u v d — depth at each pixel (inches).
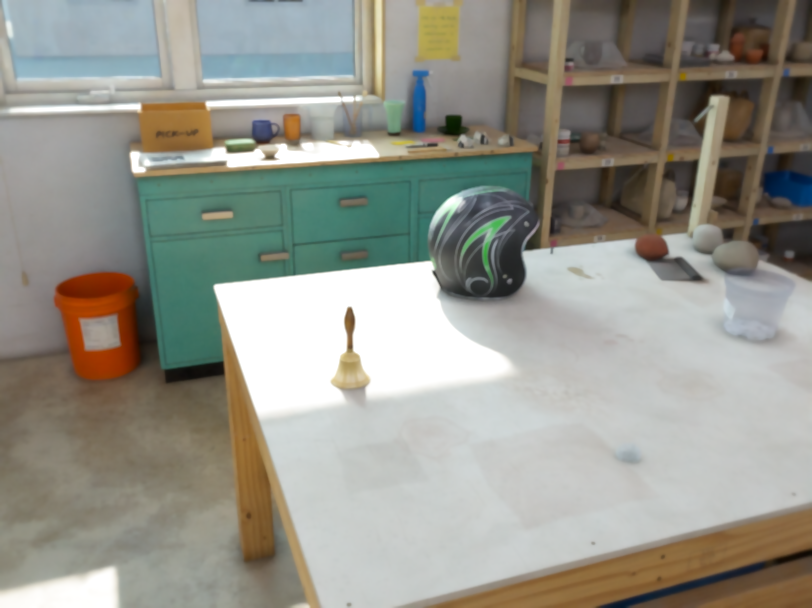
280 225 118.11
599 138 139.59
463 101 141.52
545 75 129.89
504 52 140.69
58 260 127.95
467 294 76.05
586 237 141.13
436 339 67.88
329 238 121.38
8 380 124.50
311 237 120.30
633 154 137.66
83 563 86.45
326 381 60.60
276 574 85.10
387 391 59.27
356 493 47.58
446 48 136.69
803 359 65.32
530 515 45.88
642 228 144.47
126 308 123.30
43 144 120.78
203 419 114.29
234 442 80.68
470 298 76.22
